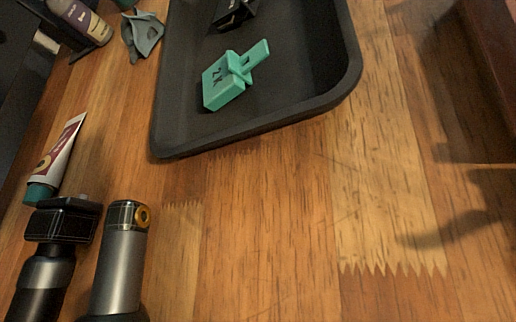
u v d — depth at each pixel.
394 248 0.112
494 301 0.092
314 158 0.146
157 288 0.171
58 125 0.358
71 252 0.219
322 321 0.116
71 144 0.302
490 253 0.097
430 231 0.108
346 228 0.125
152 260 0.182
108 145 0.269
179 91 0.220
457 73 0.124
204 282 0.154
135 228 0.163
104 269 0.148
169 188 0.199
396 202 0.118
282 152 0.158
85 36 0.361
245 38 0.211
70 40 0.387
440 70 0.128
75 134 0.307
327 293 0.119
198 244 0.166
